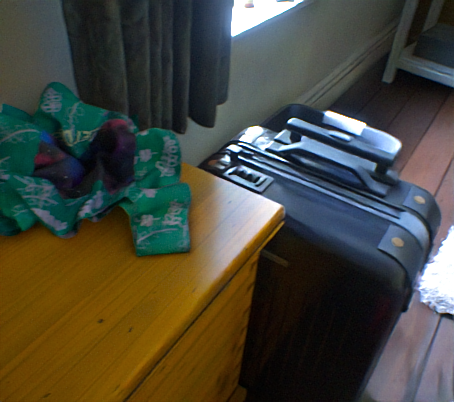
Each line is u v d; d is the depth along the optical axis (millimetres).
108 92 675
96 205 530
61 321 446
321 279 656
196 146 1224
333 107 2068
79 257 510
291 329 747
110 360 419
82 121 605
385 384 1052
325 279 652
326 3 1611
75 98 644
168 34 749
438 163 1785
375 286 611
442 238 1452
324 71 1880
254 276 682
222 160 726
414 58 2190
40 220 524
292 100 1699
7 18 636
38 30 685
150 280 494
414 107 2135
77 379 403
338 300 659
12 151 563
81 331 439
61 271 493
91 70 682
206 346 617
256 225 574
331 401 786
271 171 730
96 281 486
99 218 522
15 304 456
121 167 570
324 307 681
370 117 2025
